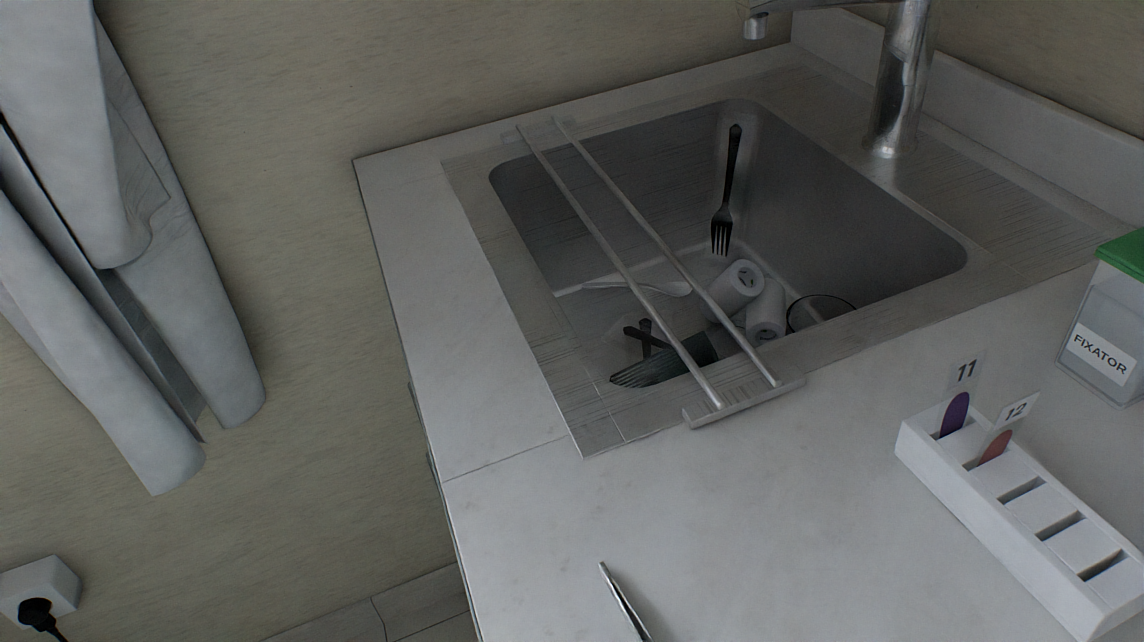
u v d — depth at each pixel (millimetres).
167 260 763
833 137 741
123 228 681
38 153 618
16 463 895
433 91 822
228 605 1180
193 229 789
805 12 901
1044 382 472
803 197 786
